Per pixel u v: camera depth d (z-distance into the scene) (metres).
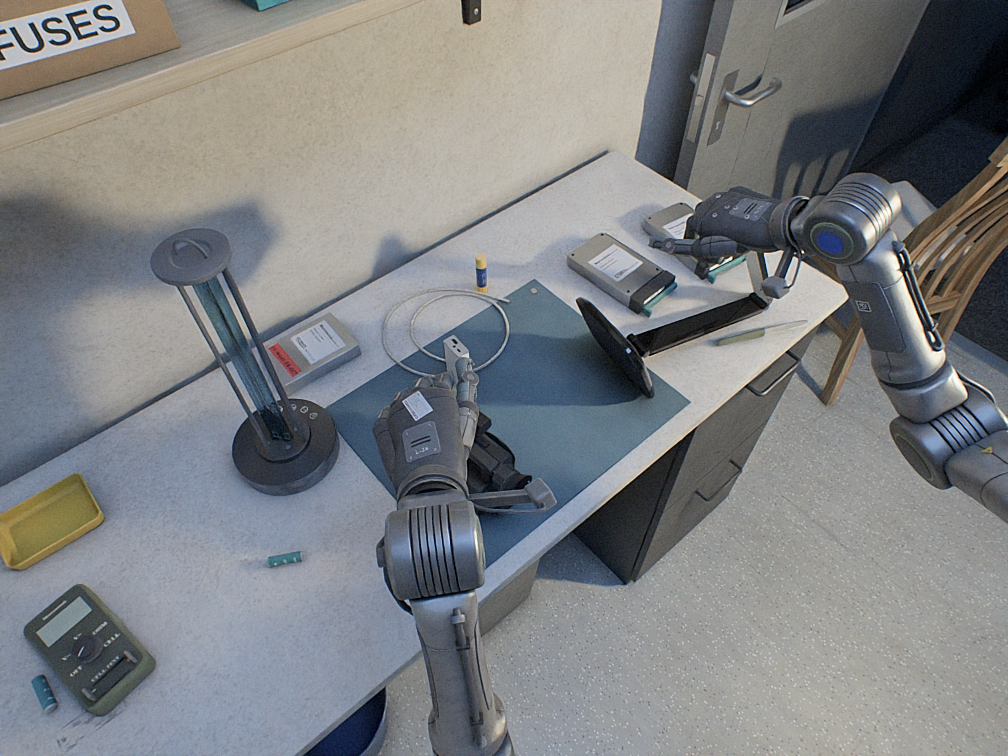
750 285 1.308
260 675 0.872
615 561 1.838
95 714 0.830
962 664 1.746
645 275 1.285
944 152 3.113
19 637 0.902
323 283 1.257
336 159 1.107
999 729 1.656
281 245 1.139
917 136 3.152
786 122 1.799
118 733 0.832
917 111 2.963
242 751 0.819
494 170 1.380
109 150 0.867
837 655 1.757
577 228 1.409
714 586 1.869
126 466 1.062
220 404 1.135
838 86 1.878
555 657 1.754
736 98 1.481
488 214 1.453
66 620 0.883
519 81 1.273
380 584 0.947
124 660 0.853
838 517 1.996
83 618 0.885
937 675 1.729
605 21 1.327
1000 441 0.769
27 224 0.856
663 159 1.793
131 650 0.860
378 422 0.696
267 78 0.947
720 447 1.475
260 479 1.010
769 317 1.256
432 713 0.651
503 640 1.781
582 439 1.090
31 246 0.875
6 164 0.802
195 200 0.986
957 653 1.762
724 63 1.423
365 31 1.002
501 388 1.153
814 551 1.932
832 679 1.722
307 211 1.132
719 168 1.704
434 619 0.551
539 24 1.219
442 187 1.310
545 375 1.170
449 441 0.650
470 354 1.198
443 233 1.394
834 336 2.429
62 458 1.071
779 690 1.705
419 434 0.658
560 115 1.410
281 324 1.249
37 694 0.848
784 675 1.727
